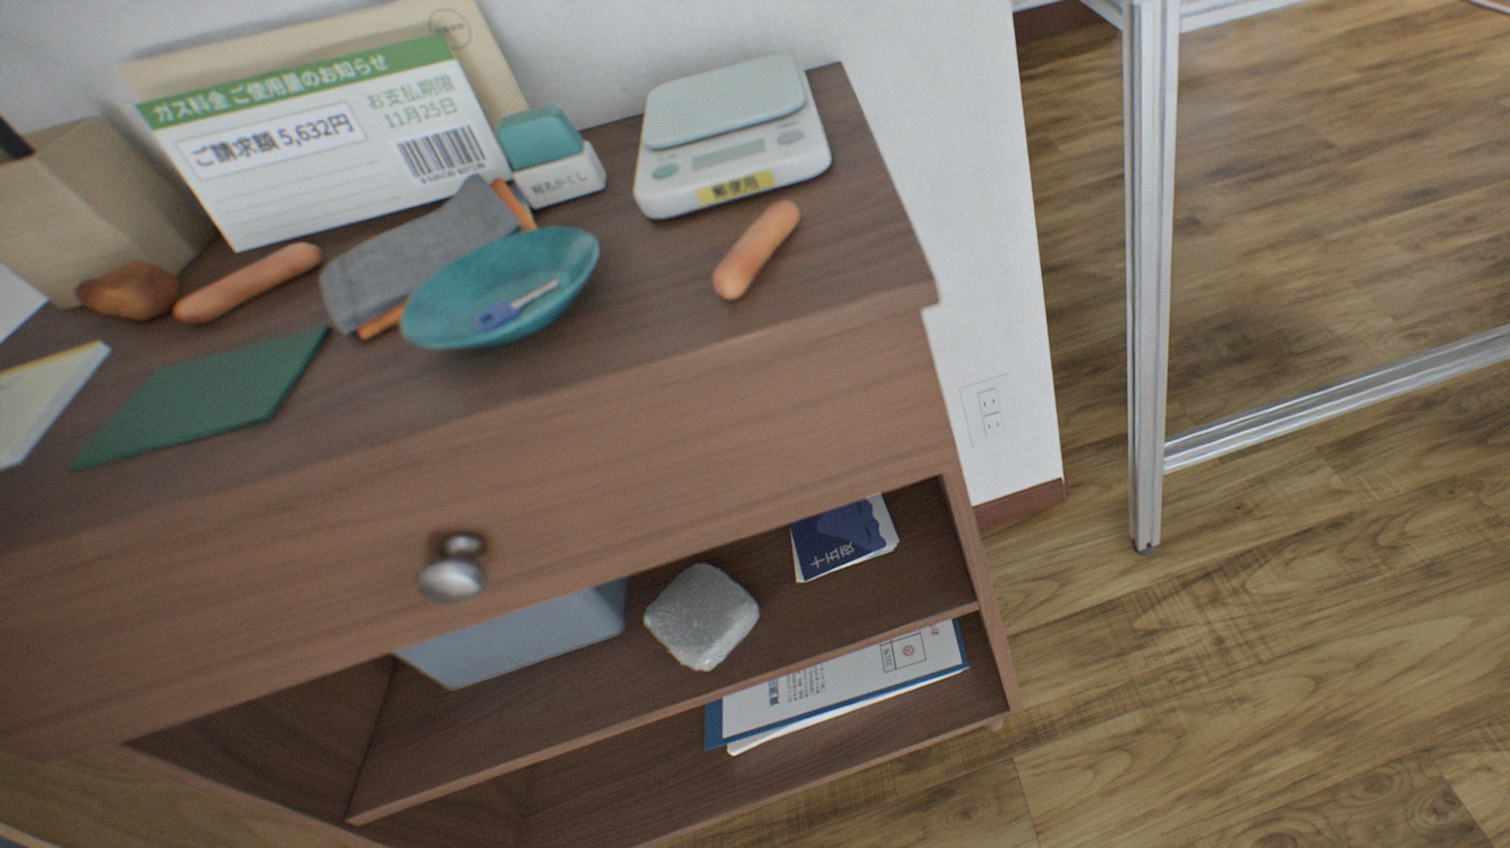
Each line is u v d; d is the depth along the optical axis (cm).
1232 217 166.6
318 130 51.5
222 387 41.2
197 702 44.9
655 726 88.5
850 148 52.1
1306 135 188.0
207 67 51.0
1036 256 85.6
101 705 42.9
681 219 48.2
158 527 35.6
